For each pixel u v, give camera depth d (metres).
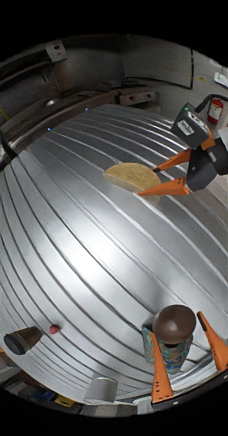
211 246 0.206
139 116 0.386
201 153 0.125
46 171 0.356
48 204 0.297
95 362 0.155
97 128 0.382
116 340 0.179
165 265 0.215
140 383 0.094
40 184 0.325
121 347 0.168
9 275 0.257
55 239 0.265
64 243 0.259
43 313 0.221
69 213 0.278
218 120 0.630
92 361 0.157
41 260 0.259
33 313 0.217
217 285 0.176
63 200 0.292
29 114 0.642
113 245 0.242
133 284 0.214
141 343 0.166
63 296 0.224
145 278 0.214
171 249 0.221
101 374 0.135
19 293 0.237
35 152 0.398
